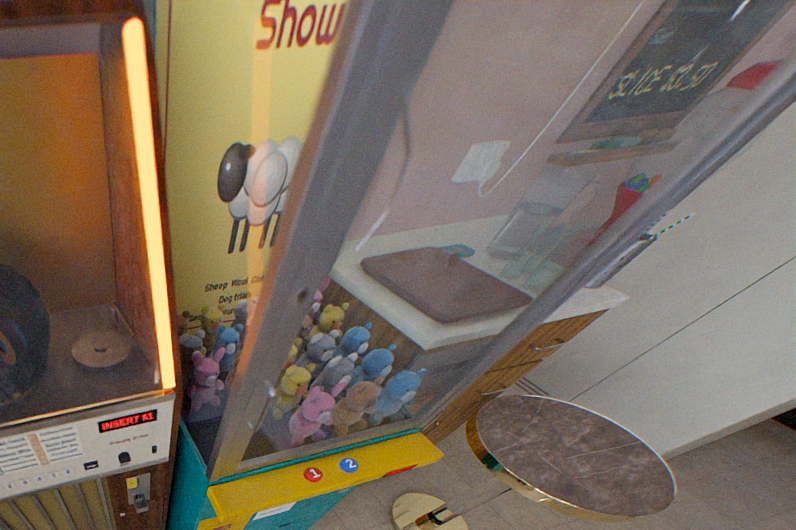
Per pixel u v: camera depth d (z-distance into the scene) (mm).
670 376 1365
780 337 1138
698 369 1301
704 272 1238
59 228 756
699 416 1326
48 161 658
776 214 1094
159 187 482
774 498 1635
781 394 1161
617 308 1448
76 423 641
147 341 745
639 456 1042
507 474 1028
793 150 1046
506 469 1026
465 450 1853
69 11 391
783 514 1587
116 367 731
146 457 812
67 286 868
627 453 1050
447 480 1746
